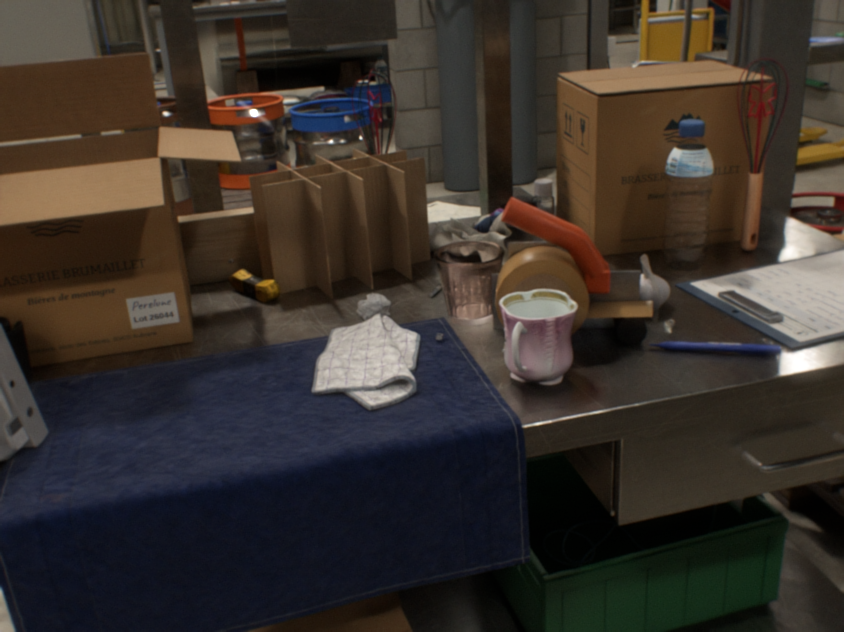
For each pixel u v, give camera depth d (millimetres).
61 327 1090
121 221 1061
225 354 1093
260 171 4332
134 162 1035
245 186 4344
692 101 1272
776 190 1673
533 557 1299
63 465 879
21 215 954
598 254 1040
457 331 1125
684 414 954
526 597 1345
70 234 1051
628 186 1308
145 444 907
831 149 4659
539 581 1273
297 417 940
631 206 1321
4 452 886
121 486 837
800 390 984
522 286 1041
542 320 938
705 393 951
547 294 1010
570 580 1262
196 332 1169
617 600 1307
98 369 1083
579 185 1374
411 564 924
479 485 907
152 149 1226
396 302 1224
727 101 1280
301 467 855
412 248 1352
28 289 1063
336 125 3954
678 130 1286
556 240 1031
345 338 1088
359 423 921
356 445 875
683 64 1434
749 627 1378
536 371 966
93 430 939
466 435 890
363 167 1338
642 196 1317
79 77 1184
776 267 1253
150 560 840
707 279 1229
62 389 1031
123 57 1192
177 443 905
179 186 3930
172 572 851
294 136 4095
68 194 984
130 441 914
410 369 1018
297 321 1183
